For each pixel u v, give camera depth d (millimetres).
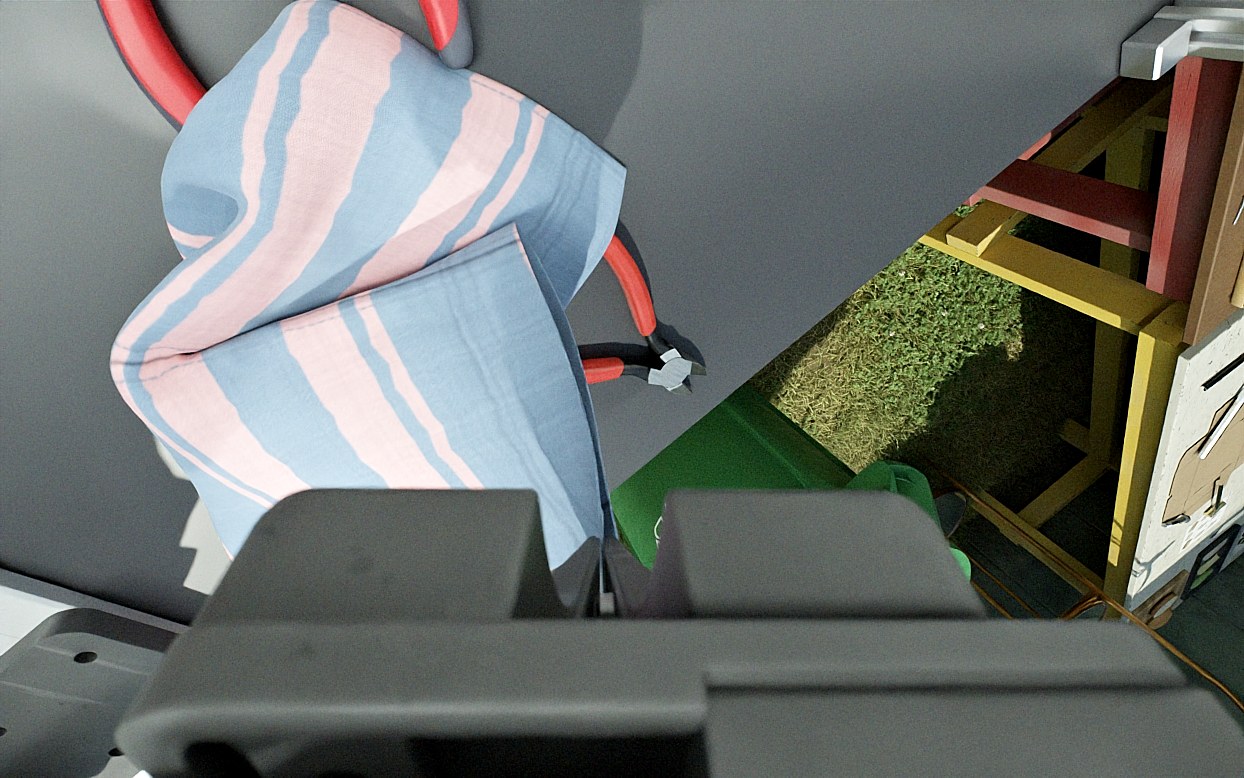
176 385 158
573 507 156
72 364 170
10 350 162
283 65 136
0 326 159
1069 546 2601
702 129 215
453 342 158
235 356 161
